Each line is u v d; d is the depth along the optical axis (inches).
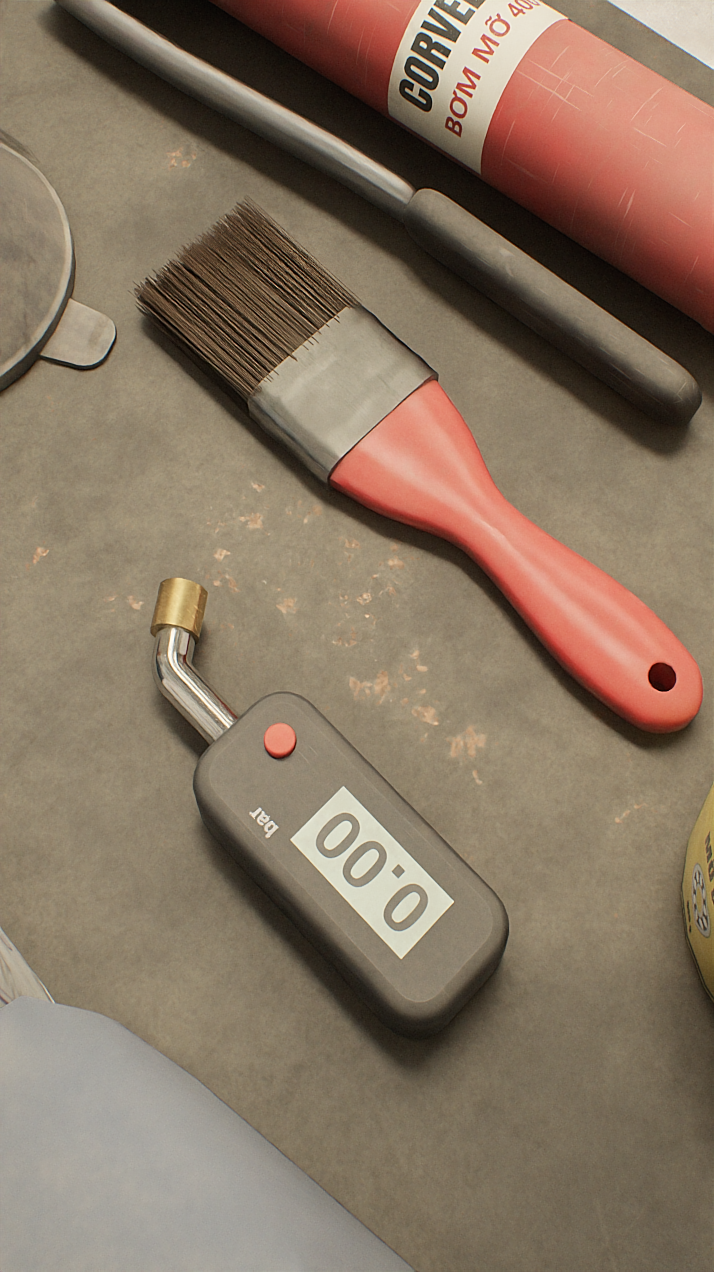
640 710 15.58
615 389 17.57
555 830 15.47
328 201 19.11
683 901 14.91
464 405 17.78
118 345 18.05
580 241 18.01
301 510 17.09
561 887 15.21
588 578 16.14
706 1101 14.31
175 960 14.80
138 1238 6.78
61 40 20.25
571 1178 13.98
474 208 19.11
